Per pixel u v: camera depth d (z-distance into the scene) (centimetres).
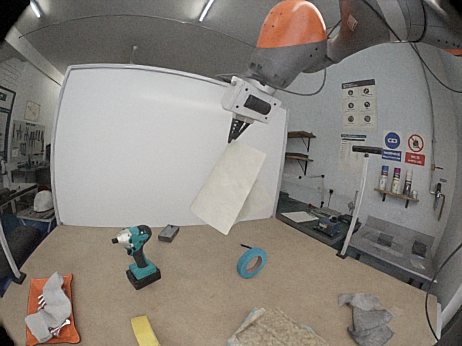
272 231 99.6
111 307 25.4
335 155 151.3
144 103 65.8
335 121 148.3
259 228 102.5
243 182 35.9
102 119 55.8
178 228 81.6
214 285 47.5
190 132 82.3
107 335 16.4
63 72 160.4
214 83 81.9
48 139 198.1
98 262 40.0
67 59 126.1
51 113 184.3
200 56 256.7
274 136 112.3
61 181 47.6
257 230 99.0
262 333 24.1
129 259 49.1
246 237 87.9
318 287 48.1
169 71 66.1
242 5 118.7
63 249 35.0
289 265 63.4
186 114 78.8
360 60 105.7
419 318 15.5
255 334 24.0
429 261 42.4
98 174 60.2
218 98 85.7
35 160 153.0
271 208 124.7
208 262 60.4
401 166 89.2
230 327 31.0
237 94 26.6
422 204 70.3
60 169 46.4
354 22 11.2
